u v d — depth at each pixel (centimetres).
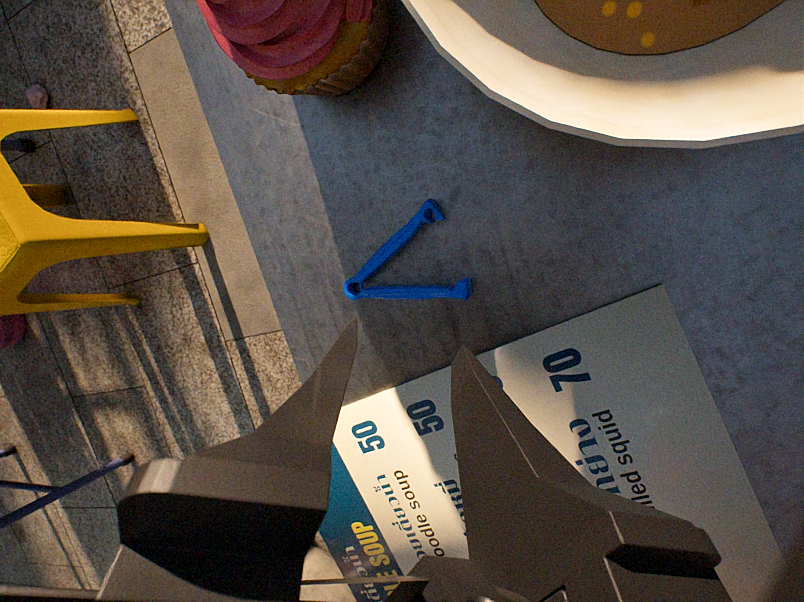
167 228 79.7
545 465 10.6
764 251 14.3
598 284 16.3
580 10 12.8
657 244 15.3
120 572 6.2
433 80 16.4
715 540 16.9
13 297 70.1
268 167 19.6
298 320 21.2
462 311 18.3
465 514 12.8
